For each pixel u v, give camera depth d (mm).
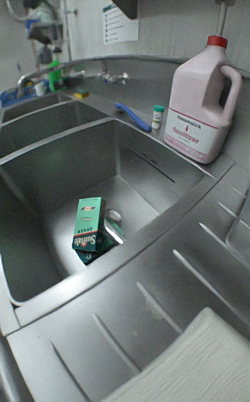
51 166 478
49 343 111
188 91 267
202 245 212
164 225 235
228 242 188
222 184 307
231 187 301
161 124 470
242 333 113
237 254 176
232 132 339
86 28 582
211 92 250
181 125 329
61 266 436
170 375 84
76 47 762
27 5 614
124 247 209
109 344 120
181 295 162
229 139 356
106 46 564
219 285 166
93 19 504
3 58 1597
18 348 97
